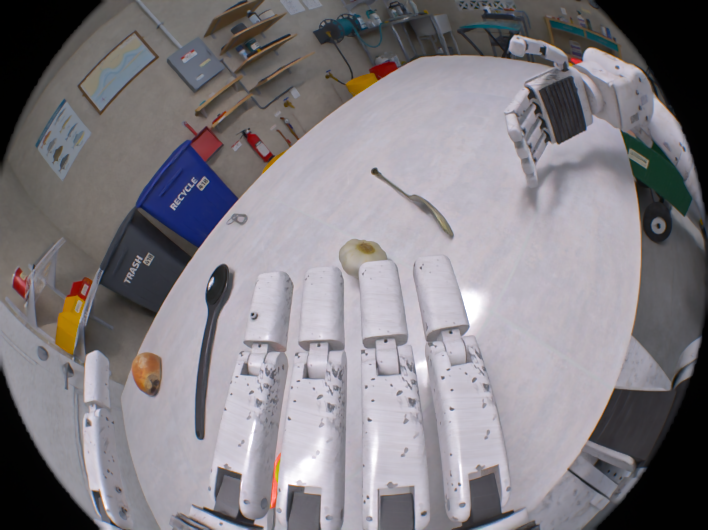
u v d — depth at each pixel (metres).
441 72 0.488
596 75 0.061
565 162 0.195
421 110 0.394
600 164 0.161
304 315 0.074
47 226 0.561
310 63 1.754
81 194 0.840
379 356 0.063
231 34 1.103
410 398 0.050
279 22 1.283
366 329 0.068
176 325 0.400
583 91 0.094
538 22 0.906
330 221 0.327
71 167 0.665
